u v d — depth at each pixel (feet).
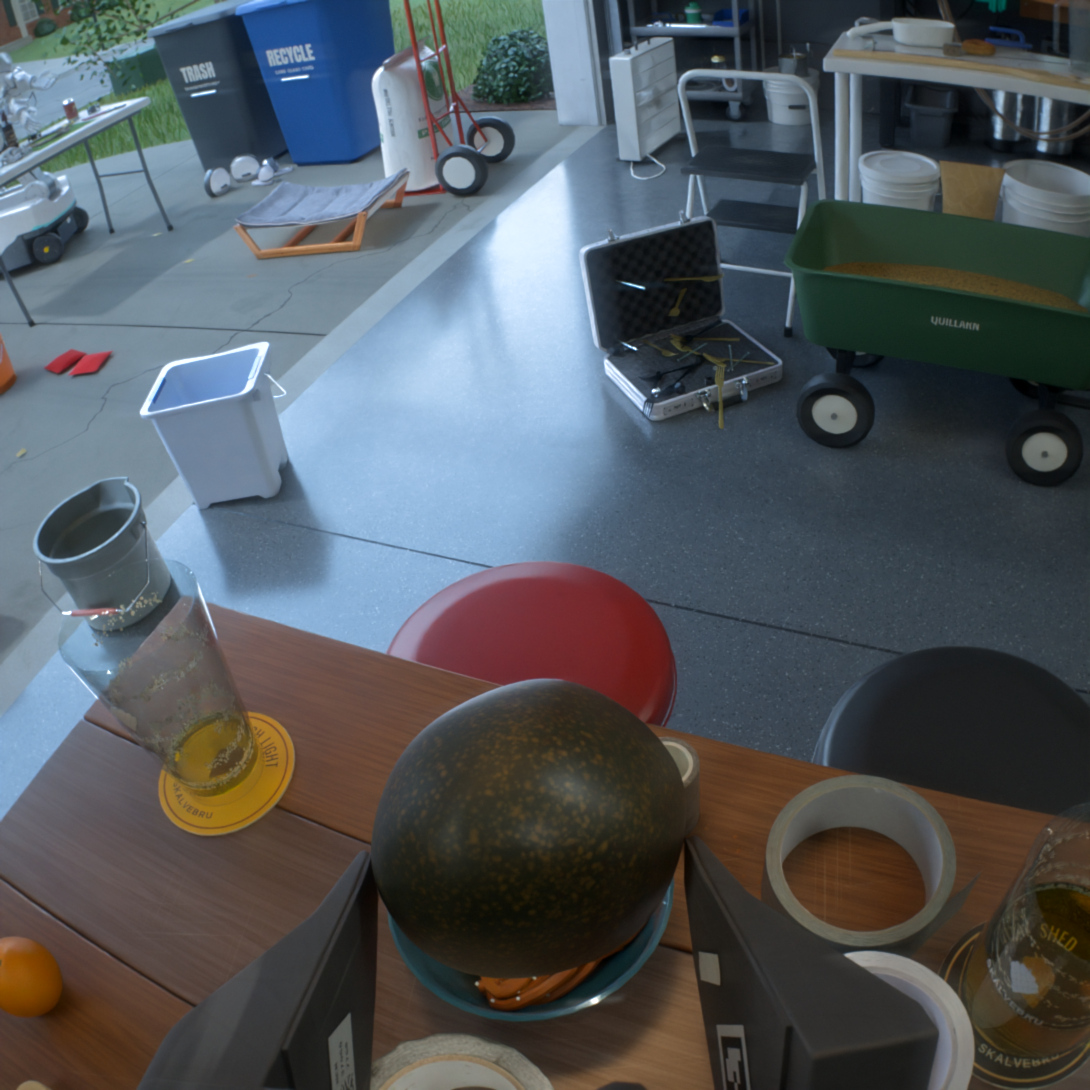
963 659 2.955
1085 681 5.238
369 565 7.000
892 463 7.090
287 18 13.335
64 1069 1.365
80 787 1.867
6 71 12.977
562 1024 1.386
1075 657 5.392
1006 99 11.925
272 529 7.511
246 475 7.658
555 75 14.638
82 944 1.567
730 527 6.778
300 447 8.383
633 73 12.088
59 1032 1.422
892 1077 0.368
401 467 7.902
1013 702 2.777
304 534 7.399
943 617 5.834
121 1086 1.342
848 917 1.450
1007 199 7.433
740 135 13.801
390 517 7.404
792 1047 0.390
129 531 6.477
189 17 14.201
